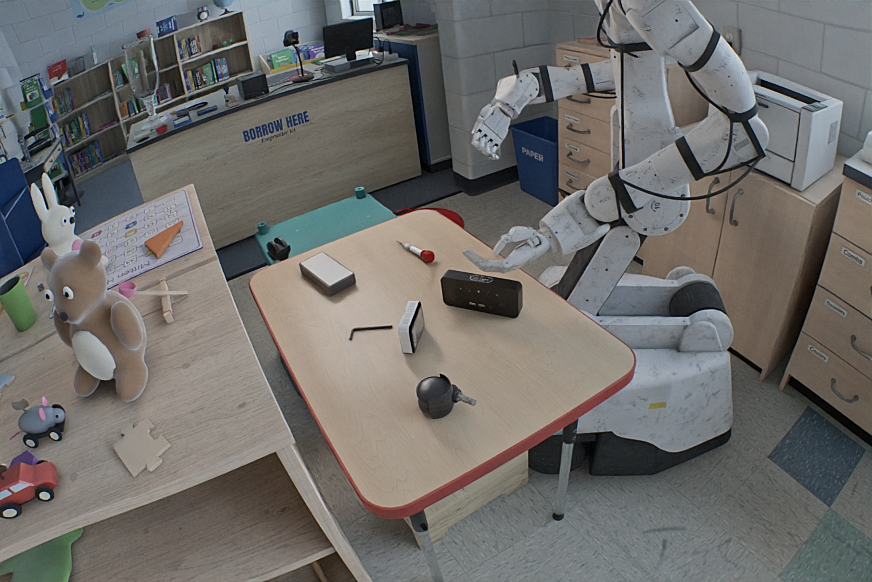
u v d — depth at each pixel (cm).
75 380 51.4
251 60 492.3
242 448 46.9
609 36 95.0
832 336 121.9
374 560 122.1
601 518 125.6
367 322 106.5
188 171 236.9
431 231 134.7
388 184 304.2
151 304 69.7
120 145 475.2
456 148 282.3
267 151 255.8
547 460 134.8
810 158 114.6
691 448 127.7
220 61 476.4
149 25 430.4
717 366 117.7
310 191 279.9
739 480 125.5
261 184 262.5
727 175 139.0
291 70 295.0
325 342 102.5
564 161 229.7
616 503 128.7
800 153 114.4
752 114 74.7
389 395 89.2
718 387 120.6
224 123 236.1
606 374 87.7
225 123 236.4
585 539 121.0
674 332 122.1
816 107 108.3
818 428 131.9
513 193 286.6
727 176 139.1
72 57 391.4
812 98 125.8
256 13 494.3
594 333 96.7
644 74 92.2
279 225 169.8
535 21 254.2
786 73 153.0
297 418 166.7
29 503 38.6
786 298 133.4
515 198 281.3
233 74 513.7
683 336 119.2
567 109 214.2
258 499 71.2
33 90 322.1
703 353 120.5
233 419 50.2
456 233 132.5
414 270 120.6
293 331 106.3
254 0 484.8
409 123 292.3
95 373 51.0
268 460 77.6
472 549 123.0
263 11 497.5
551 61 272.0
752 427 140.1
